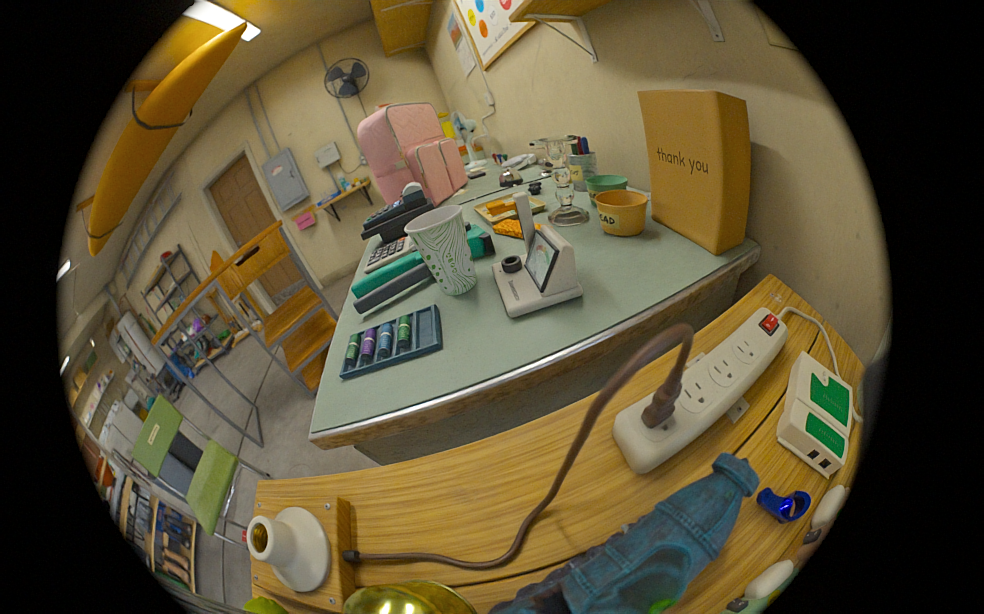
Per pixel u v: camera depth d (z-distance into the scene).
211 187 1.826
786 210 0.164
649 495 0.129
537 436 0.203
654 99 0.227
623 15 0.206
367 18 1.243
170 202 1.534
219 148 1.551
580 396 0.329
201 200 1.773
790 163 0.118
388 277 0.448
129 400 1.745
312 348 1.381
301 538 0.126
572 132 0.667
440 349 0.294
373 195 2.481
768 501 0.058
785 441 0.083
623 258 0.321
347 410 0.259
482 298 0.346
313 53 1.356
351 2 0.865
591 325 0.253
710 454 0.126
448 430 0.305
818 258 0.123
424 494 0.186
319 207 2.107
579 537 0.126
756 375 0.128
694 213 0.273
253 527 0.109
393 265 0.443
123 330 1.496
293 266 2.763
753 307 0.197
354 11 1.028
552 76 0.568
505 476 0.183
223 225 2.124
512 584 0.109
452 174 0.893
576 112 0.587
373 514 0.176
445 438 0.315
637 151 0.461
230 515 0.742
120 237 1.004
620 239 0.360
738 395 0.128
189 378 2.615
